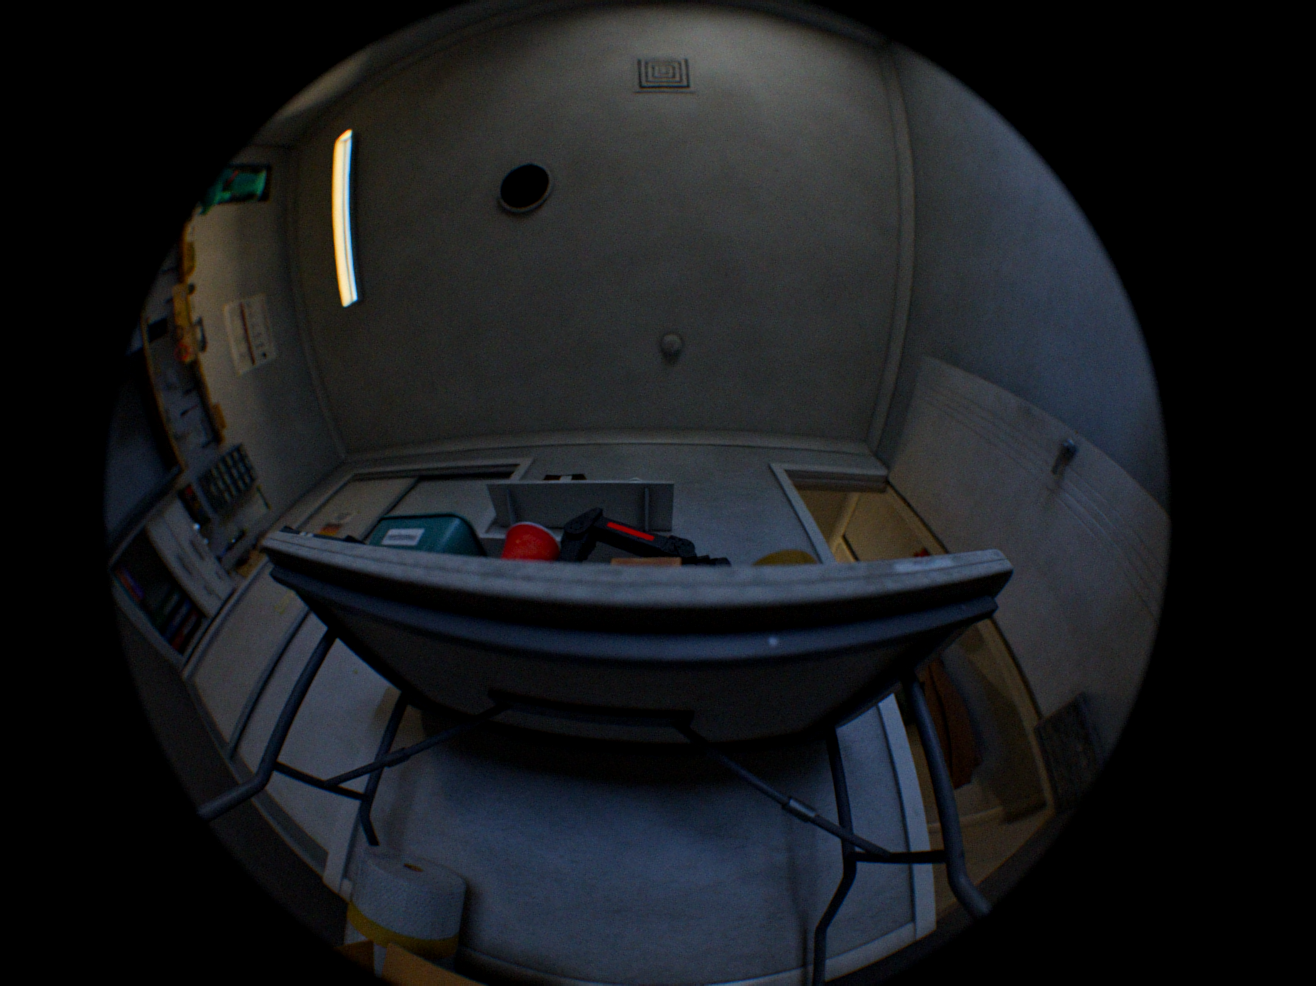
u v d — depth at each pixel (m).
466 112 0.618
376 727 0.540
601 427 1.970
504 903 0.254
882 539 1.747
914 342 1.230
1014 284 0.409
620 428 1.967
